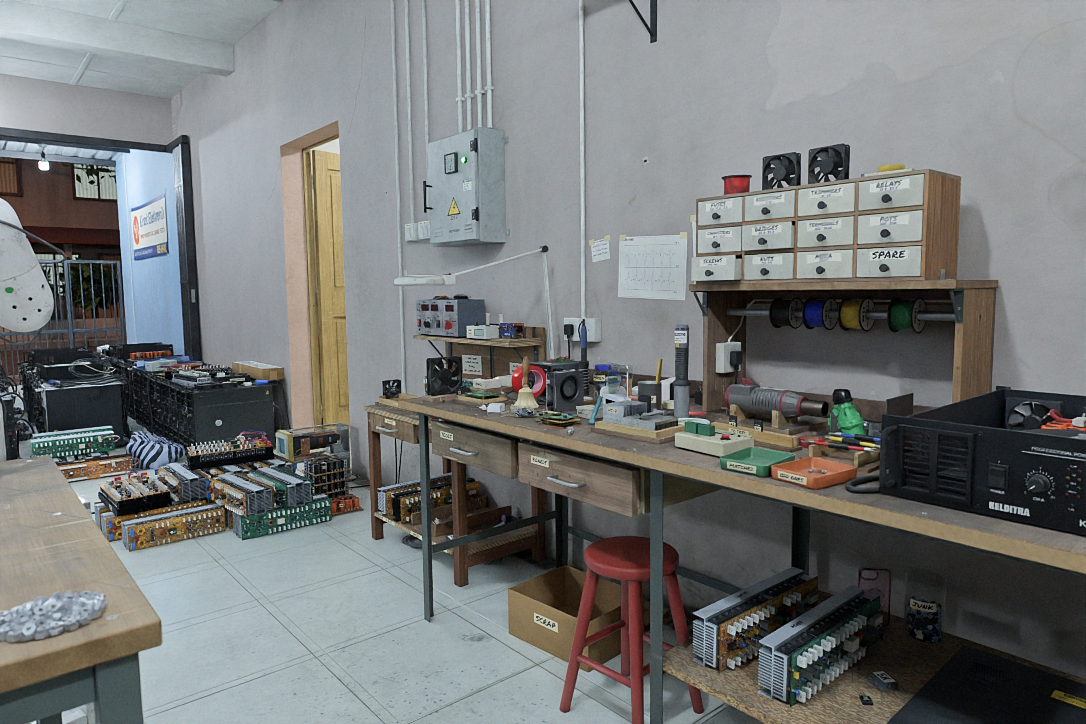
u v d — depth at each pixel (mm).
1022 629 1693
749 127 2163
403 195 3785
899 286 1593
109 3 4850
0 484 1191
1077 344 1572
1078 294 1565
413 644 2317
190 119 6748
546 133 2875
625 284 2597
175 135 7197
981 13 1670
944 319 1670
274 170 5184
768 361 2168
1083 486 1021
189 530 3337
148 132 7124
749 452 1515
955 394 1578
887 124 1851
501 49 3060
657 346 2503
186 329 7073
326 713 1944
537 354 2970
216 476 3727
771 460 1483
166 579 2870
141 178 8501
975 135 1697
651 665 1671
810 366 2063
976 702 1452
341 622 2478
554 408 2087
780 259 1814
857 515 1196
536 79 2899
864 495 1244
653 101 2441
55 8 4923
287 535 3371
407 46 3615
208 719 1923
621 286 2613
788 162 1859
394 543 3246
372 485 3275
